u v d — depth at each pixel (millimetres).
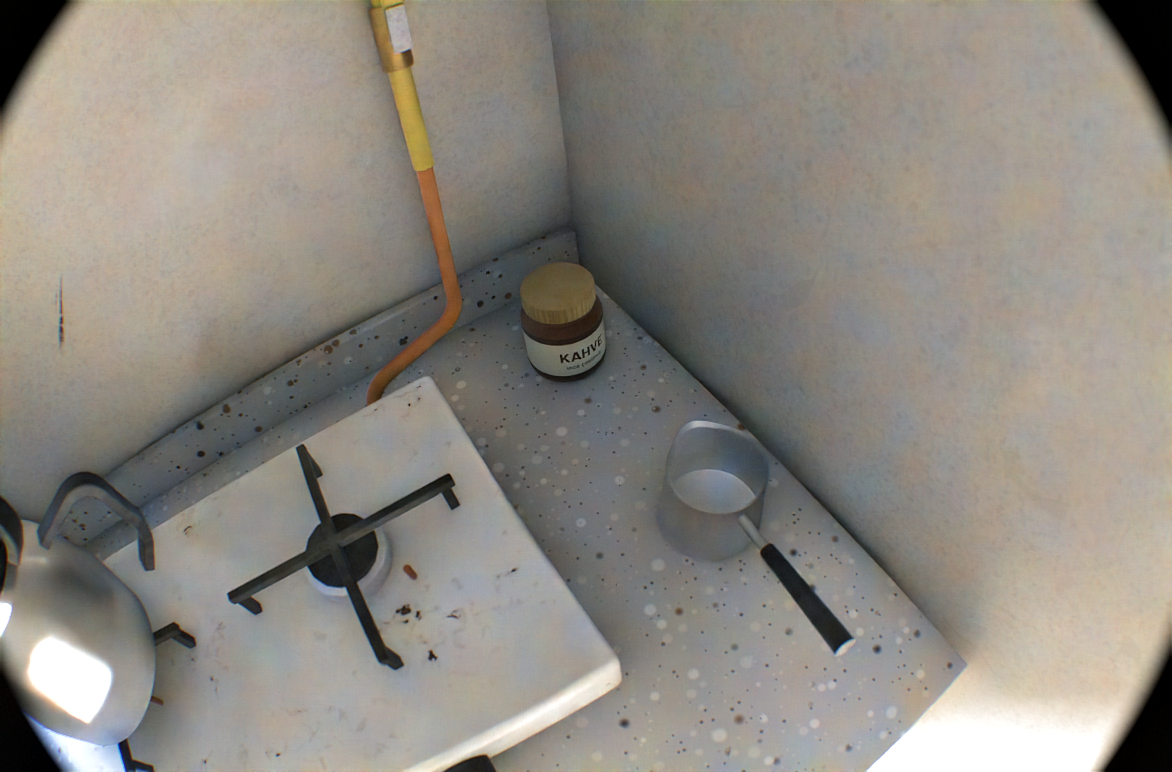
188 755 294
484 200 607
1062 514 254
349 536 384
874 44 240
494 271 642
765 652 406
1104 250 176
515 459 545
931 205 267
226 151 411
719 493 498
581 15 451
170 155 378
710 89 375
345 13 392
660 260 564
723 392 579
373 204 536
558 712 350
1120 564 213
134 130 340
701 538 437
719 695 388
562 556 478
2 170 260
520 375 612
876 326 352
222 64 357
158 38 302
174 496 545
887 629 399
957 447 325
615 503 506
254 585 359
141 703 279
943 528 365
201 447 549
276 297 535
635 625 433
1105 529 222
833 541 458
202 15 315
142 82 318
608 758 365
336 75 428
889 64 239
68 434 448
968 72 200
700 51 360
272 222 483
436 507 432
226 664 349
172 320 472
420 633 367
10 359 355
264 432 594
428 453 465
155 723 308
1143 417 181
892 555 436
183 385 521
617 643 425
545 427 566
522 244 675
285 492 450
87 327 409
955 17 186
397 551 410
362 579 380
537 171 619
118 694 256
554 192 650
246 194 449
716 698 387
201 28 323
